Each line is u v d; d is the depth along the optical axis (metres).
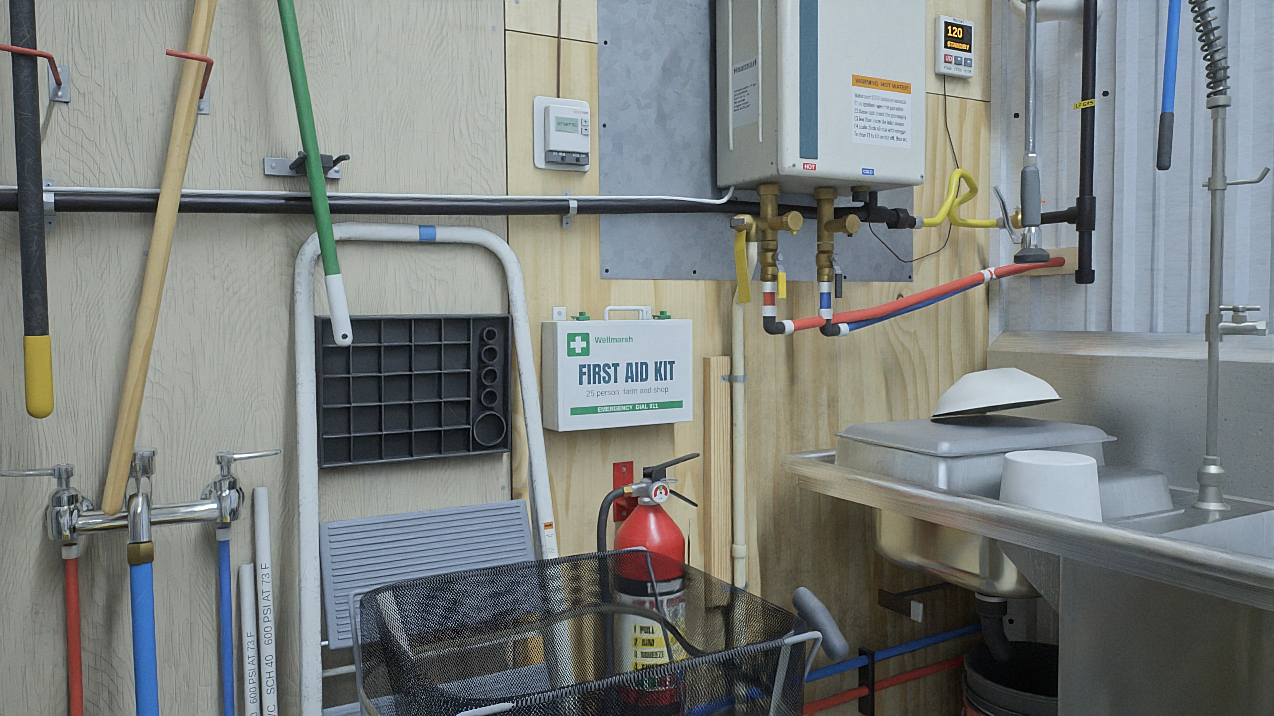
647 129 1.759
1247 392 1.653
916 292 2.122
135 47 1.339
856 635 2.071
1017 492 1.406
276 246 1.443
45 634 1.312
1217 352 1.579
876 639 2.101
